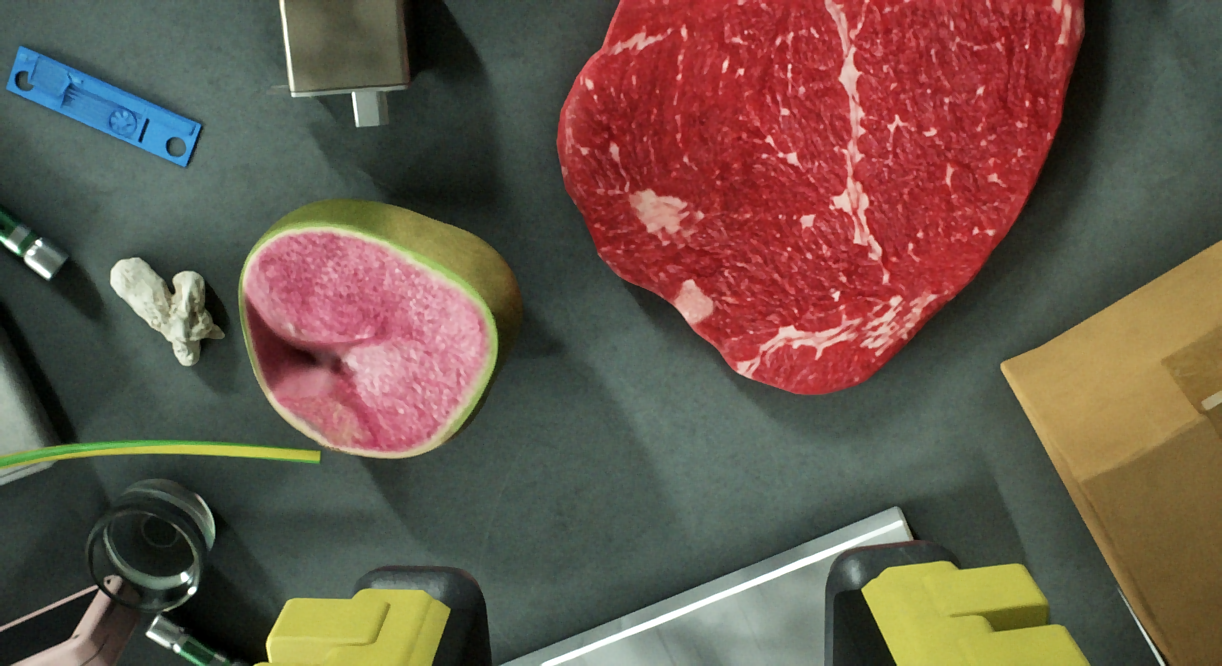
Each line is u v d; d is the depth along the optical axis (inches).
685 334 23.86
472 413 22.20
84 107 22.51
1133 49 22.27
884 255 22.74
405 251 20.90
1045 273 23.52
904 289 22.92
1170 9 22.06
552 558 25.26
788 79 21.73
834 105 21.91
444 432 22.33
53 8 21.99
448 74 22.39
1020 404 24.31
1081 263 23.47
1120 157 22.86
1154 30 22.17
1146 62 22.34
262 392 24.19
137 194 23.02
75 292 23.57
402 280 21.19
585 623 25.71
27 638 24.49
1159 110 22.60
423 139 22.74
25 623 25.21
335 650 5.49
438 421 22.27
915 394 24.24
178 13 22.04
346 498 24.86
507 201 23.09
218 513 24.95
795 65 21.67
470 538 25.13
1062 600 25.61
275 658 5.56
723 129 21.97
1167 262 23.46
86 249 23.32
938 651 5.27
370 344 22.04
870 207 22.39
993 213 22.51
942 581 5.63
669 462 24.65
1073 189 23.04
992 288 23.61
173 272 23.46
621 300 23.66
